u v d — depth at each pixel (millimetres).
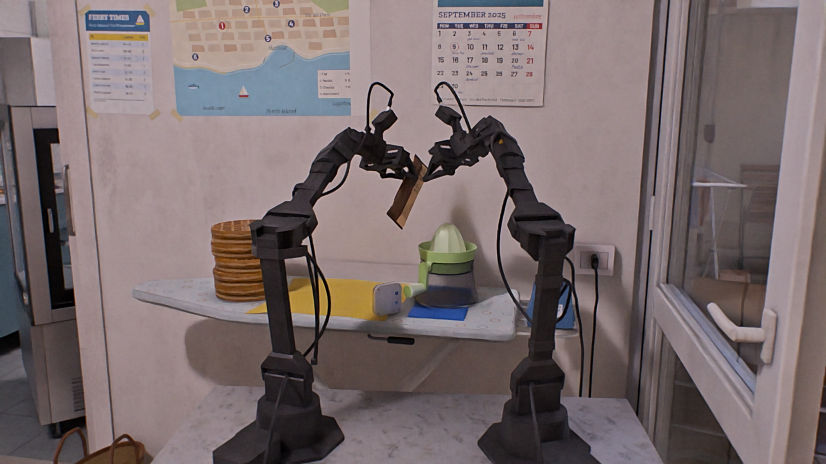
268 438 1161
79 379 2713
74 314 2662
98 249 2128
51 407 2670
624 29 1709
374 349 2011
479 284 1910
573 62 1748
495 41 1770
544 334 1252
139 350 2170
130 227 2091
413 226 1915
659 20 1717
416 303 1696
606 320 1860
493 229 1872
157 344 2153
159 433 2217
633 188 1779
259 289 1710
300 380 1300
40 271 2568
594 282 1847
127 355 2182
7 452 2633
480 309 1665
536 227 1210
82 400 2790
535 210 1271
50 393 2660
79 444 2696
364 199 1928
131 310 2147
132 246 2102
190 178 2020
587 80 1750
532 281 1879
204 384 2148
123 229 2097
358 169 1914
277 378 1318
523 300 1799
